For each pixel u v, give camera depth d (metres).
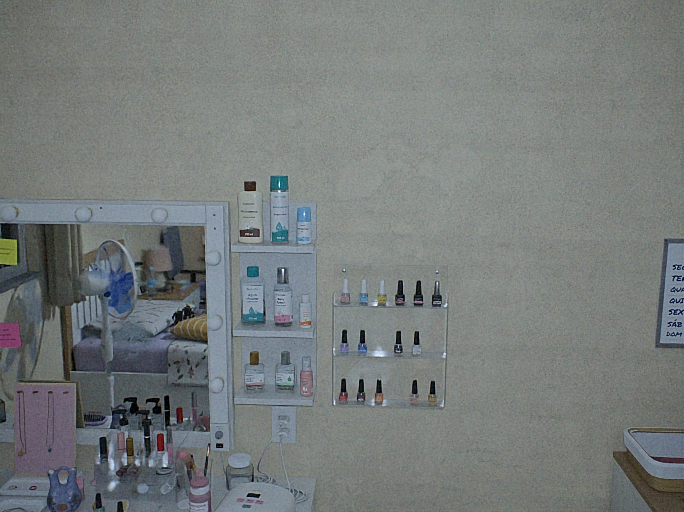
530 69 1.883
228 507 1.782
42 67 1.945
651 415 2.032
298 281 2.002
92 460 2.142
